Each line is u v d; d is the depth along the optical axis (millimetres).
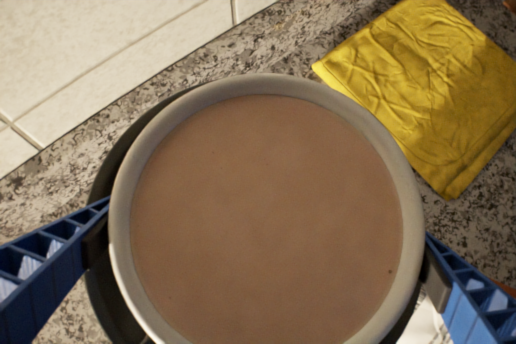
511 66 430
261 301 111
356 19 459
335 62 432
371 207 121
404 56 437
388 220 120
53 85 288
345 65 432
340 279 115
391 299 111
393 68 432
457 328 91
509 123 411
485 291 94
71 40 266
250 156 122
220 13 347
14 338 72
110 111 346
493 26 458
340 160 124
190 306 110
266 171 121
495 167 399
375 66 432
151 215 115
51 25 245
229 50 365
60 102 307
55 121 320
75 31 262
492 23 460
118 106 347
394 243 118
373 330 107
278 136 124
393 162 121
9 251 90
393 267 116
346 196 121
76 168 355
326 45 447
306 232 117
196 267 113
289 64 440
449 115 414
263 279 113
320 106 128
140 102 348
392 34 447
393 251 118
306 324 111
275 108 127
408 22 452
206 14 336
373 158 125
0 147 299
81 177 372
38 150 334
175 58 358
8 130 292
